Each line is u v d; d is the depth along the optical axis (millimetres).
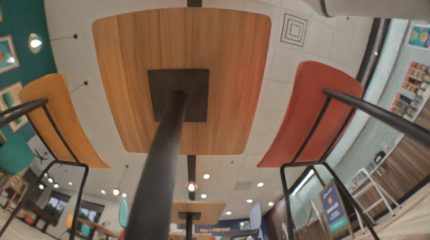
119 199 6225
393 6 96
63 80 294
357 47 1717
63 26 1963
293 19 1640
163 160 281
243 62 539
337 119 371
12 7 908
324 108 324
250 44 496
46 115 319
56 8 1690
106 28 436
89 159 489
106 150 4094
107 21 421
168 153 303
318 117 346
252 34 473
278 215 4870
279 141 424
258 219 1315
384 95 1719
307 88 328
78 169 4854
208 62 541
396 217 422
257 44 495
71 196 5961
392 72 1442
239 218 6075
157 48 503
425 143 52
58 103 335
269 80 2261
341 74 301
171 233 2044
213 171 3639
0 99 1148
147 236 157
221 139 771
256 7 1603
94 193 6097
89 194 6260
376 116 132
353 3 189
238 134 753
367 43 1618
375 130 1987
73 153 427
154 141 336
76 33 2116
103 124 3503
